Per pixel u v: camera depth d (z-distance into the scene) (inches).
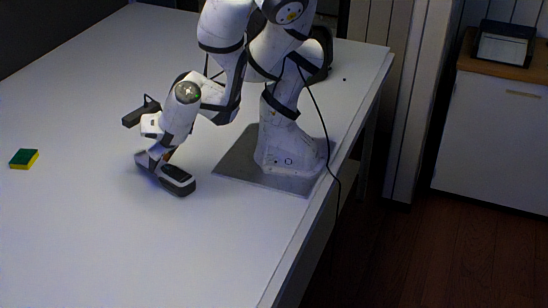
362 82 88.38
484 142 106.71
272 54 59.45
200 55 94.44
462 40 116.24
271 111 65.12
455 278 101.58
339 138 75.65
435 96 108.10
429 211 116.07
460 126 106.73
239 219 62.32
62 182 66.65
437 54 95.12
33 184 66.22
